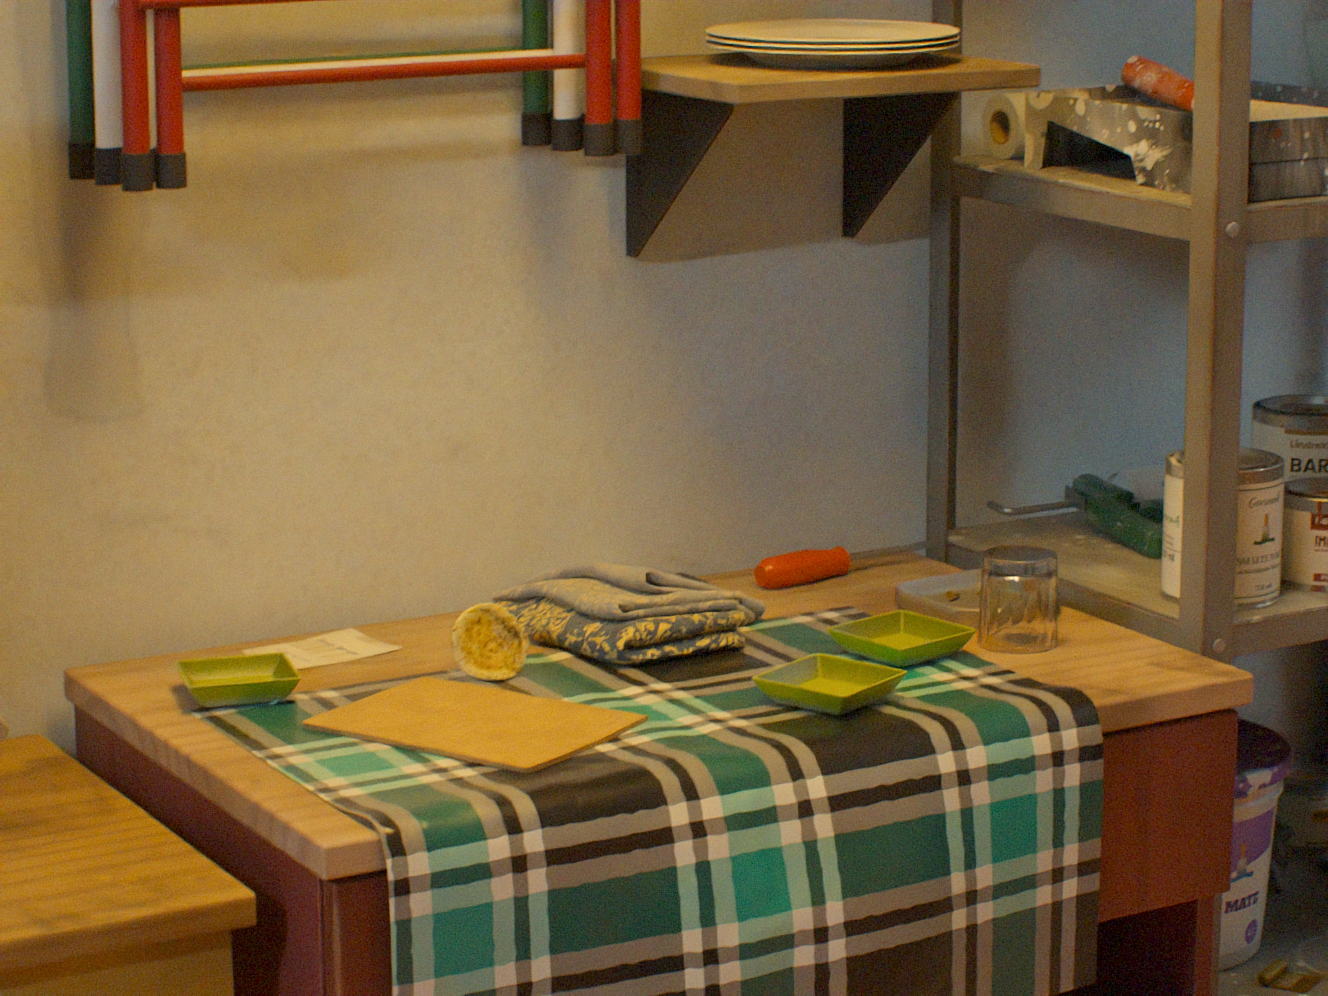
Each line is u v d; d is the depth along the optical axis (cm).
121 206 252.2
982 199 282.1
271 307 260.5
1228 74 252.7
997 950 240.6
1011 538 292.4
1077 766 242.9
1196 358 258.8
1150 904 252.1
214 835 231.9
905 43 263.4
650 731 236.6
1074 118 274.6
